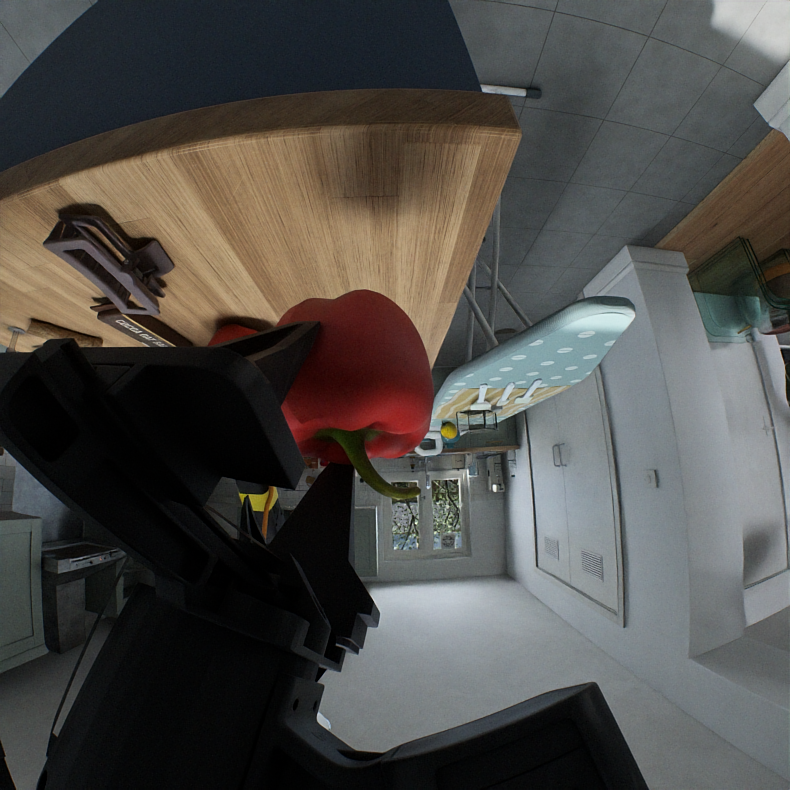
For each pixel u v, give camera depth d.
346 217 0.208
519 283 1.936
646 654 1.250
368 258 0.253
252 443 0.053
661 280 1.484
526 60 0.729
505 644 1.883
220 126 0.146
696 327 1.415
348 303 0.132
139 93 0.208
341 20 0.235
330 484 0.165
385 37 0.223
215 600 0.076
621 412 1.665
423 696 1.408
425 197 0.193
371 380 0.114
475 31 0.664
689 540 1.140
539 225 1.431
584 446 2.042
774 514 1.491
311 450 0.151
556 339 0.502
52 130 0.203
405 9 0.244
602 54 0.674
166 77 0.214
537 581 2.635
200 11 0.260
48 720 0.788
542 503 2.646
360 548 3.209
